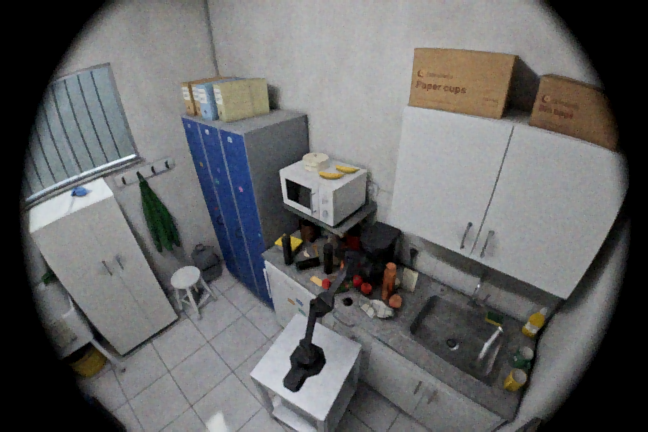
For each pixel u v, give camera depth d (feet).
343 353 5.015
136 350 7.377
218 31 7.055
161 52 6.541
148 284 7.040
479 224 3.617
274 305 7.645
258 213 6.178
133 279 6.654
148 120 6.959
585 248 2.773
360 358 5.432
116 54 5.749
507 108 3.530
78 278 5.538
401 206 4.386
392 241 5.321
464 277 5.267
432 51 3.061
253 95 5.963
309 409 4.181
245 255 7.991
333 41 4.932
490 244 3.625
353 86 5.103
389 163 5.335
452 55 2.950
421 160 3.797
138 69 6.284
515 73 3.295
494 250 3.619
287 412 5.717
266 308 8.753
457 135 3.308
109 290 6.223
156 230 7.870
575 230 2.790
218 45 7.333
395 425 5.787
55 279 6.014
